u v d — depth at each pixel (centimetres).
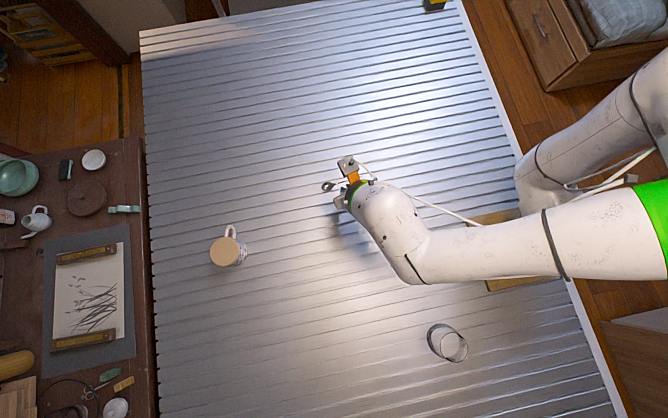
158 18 182.9
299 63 103.0
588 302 164.3
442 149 94.7
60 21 166.3
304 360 79.3
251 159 93.9
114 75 201.9
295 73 101.9
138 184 102.4
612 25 145.1
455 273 46.7
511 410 76.3
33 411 82.4
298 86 100.7
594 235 33.8
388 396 77.1
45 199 101.1
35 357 88.7
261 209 89.8
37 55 189.4
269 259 86.0
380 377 79.0
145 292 93.9
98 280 93.9
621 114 39.2
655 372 136.3
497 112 98.0
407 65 102.7
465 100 99.2
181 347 80.1
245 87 100.9
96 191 98.6
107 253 93.4
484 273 44.6
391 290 83.9
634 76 37.2
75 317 91.1
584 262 35.0
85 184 99.3
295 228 88.3
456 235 47.4
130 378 85.8
